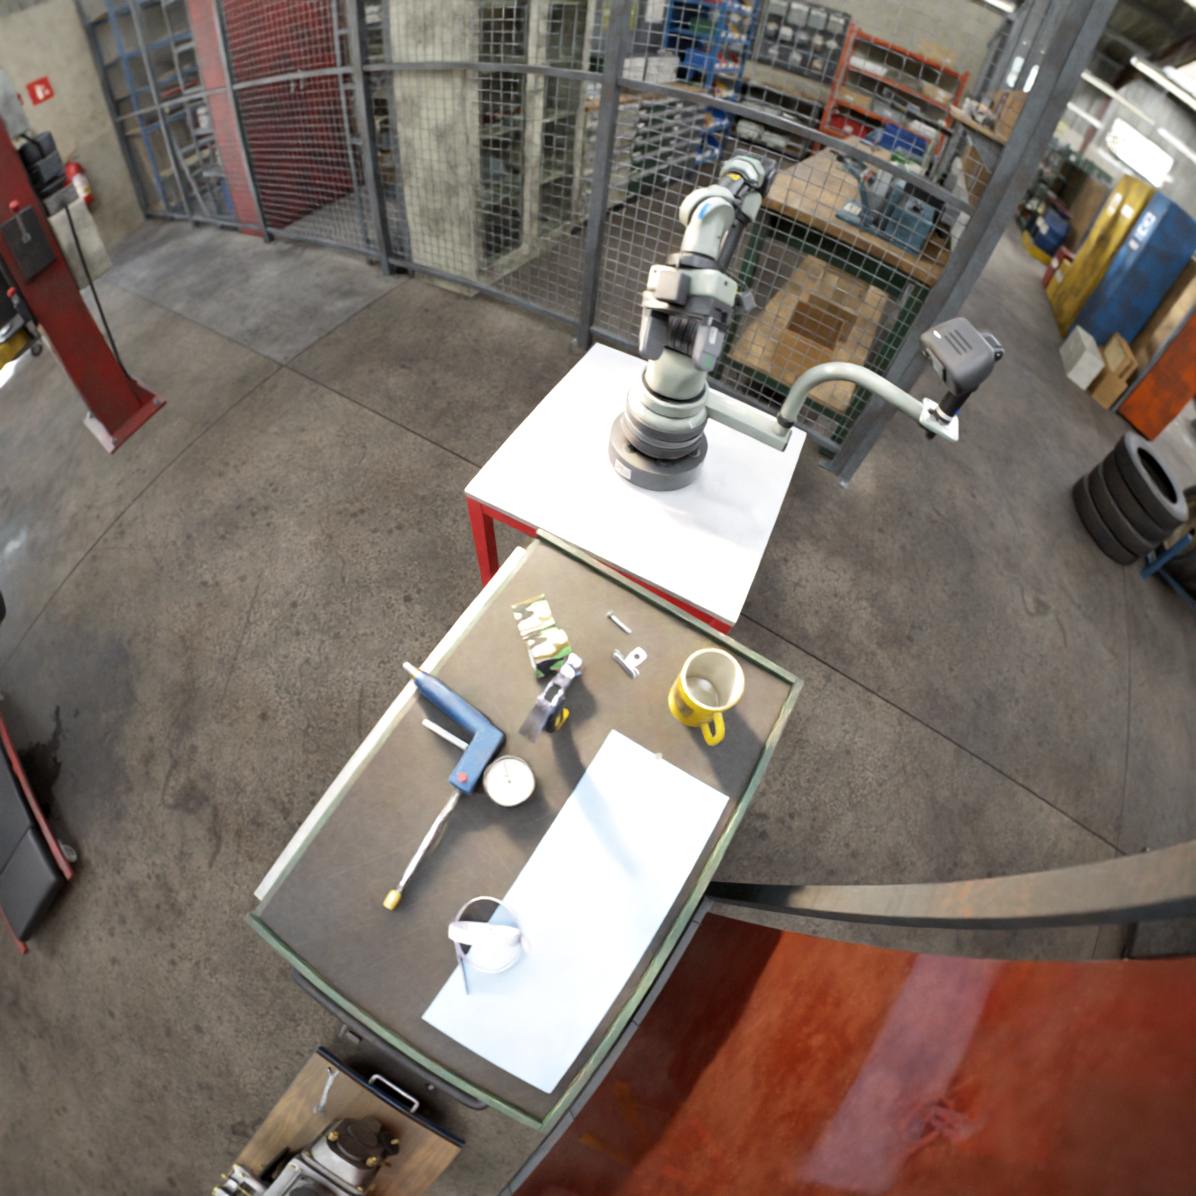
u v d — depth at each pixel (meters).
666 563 0.844
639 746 0.680
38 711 1.226
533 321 2.317
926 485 2.069
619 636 0.756
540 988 0.526
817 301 2.051
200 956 1.012
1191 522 1.798
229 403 1.949
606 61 1.160
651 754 0.676
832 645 1.651
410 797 0.623
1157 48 2.683
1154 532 1.759
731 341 1.943
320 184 2.785
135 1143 0.624
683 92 1.166
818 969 1.174
